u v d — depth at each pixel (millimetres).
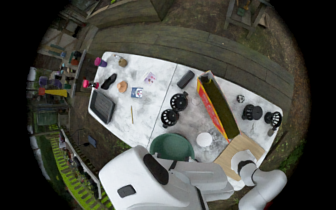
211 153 576
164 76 667
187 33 1333
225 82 552
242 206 192
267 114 457
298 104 750
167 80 661
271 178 177
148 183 57
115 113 801
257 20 649
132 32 1650
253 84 1068
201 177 120
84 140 2210
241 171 369
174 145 643
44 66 1410
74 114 2395
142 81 717
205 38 1255
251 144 481
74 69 1034
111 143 1800
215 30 1199
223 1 1091
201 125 598
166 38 1435
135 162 65
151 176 60
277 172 173
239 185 493
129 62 757
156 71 684
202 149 594
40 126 4188
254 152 470
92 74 1634
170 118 653
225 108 293
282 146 854
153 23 1513
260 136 472
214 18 1182
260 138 471
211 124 580
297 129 742
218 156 552
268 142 446
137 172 62
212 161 572
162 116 577
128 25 1700
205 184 104
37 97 2129
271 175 188
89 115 2048
